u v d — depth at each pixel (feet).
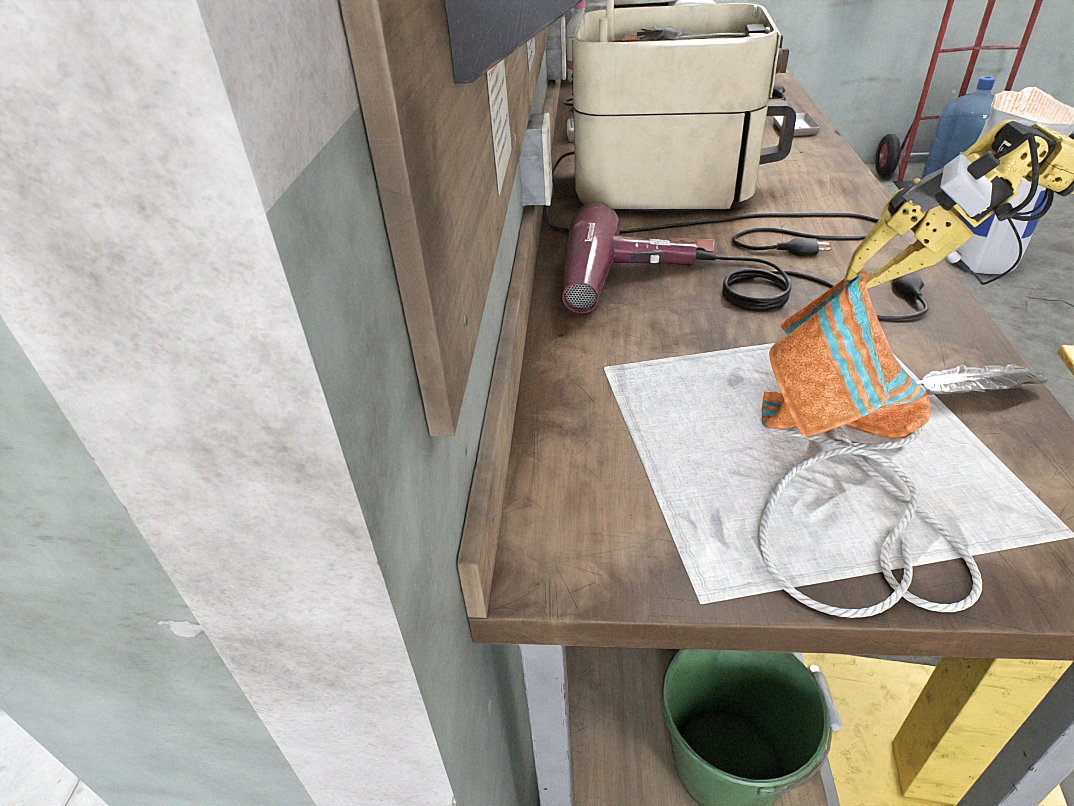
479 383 2.169
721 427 2.488
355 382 1.053
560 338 3.000
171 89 0.688
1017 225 8.194
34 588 1.285
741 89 3.403
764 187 4.101
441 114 1.379
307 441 0.989
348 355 1.023
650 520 2.178
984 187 1.719
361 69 1.034
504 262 2.767
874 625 1.848
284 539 1.138
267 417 0.965
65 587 1.276
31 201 0.778
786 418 2.366
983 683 3.270
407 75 1.131
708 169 3.672
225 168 0.737
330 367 0.954
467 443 1.964
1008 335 7.649
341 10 0.986
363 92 1.055
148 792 1.898
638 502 2.239
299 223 0.855
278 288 0.828
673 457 2.384
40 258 0.825
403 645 1.321
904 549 2.004
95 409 0.978
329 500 1.068
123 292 0.848
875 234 2.053
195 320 0.867
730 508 2.191
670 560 2.054
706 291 3.227
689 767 3.407
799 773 3.114
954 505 2.144
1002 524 2.076
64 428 1.007
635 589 1.983
